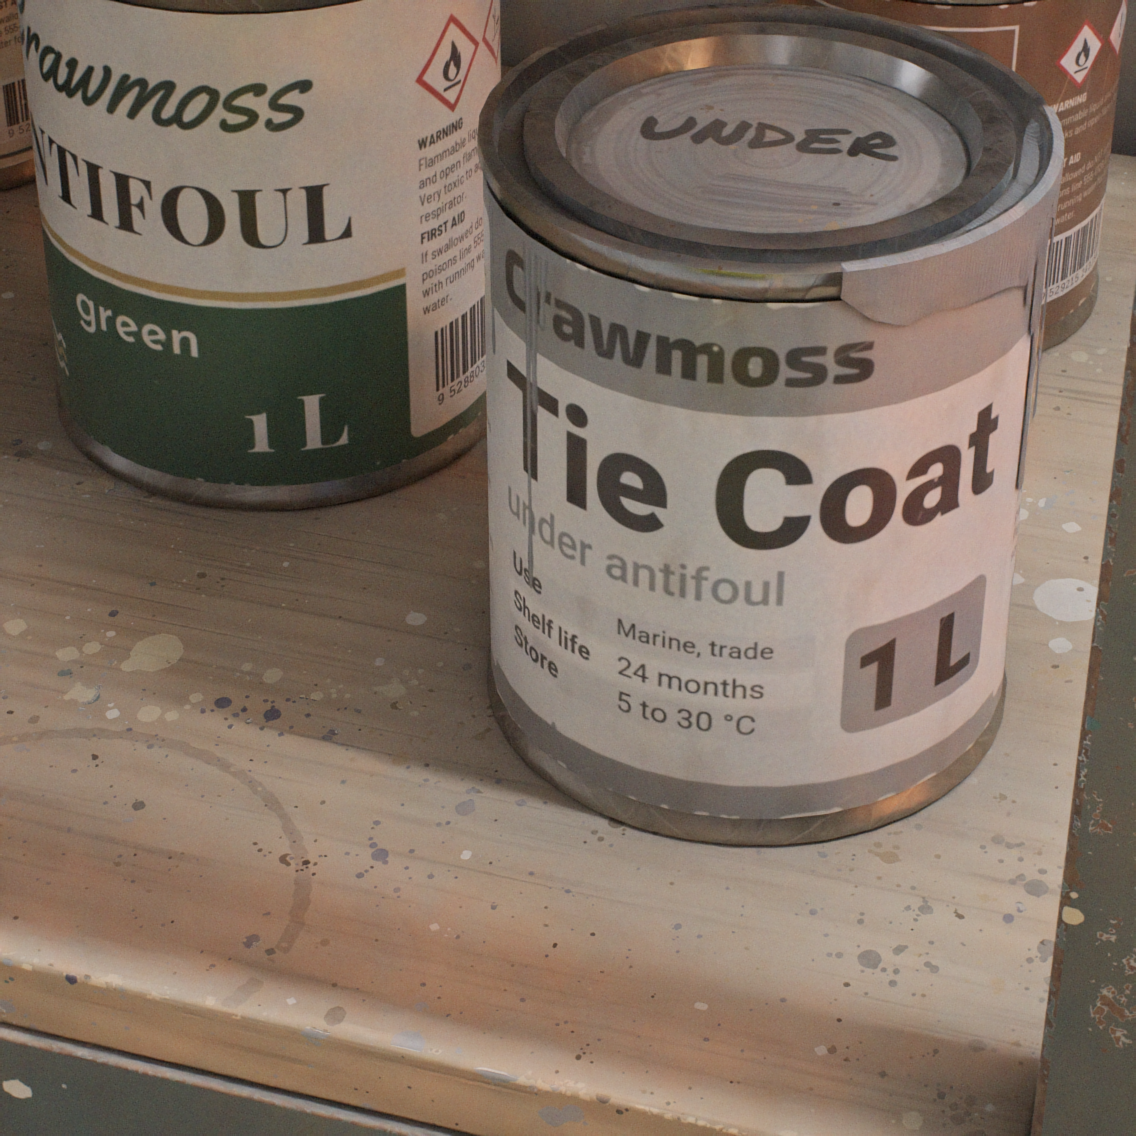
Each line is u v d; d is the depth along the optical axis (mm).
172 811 616
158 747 633
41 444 728
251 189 657
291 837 609
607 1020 566
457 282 697
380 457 705
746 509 561
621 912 591
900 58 602
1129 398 435
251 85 643
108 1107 592
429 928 587
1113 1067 506
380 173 665
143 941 584
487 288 588
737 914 591
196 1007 571
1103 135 745
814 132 587
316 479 702
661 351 547
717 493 560
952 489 574
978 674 612
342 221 666
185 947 583
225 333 678
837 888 597
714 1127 546
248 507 703
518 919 589
